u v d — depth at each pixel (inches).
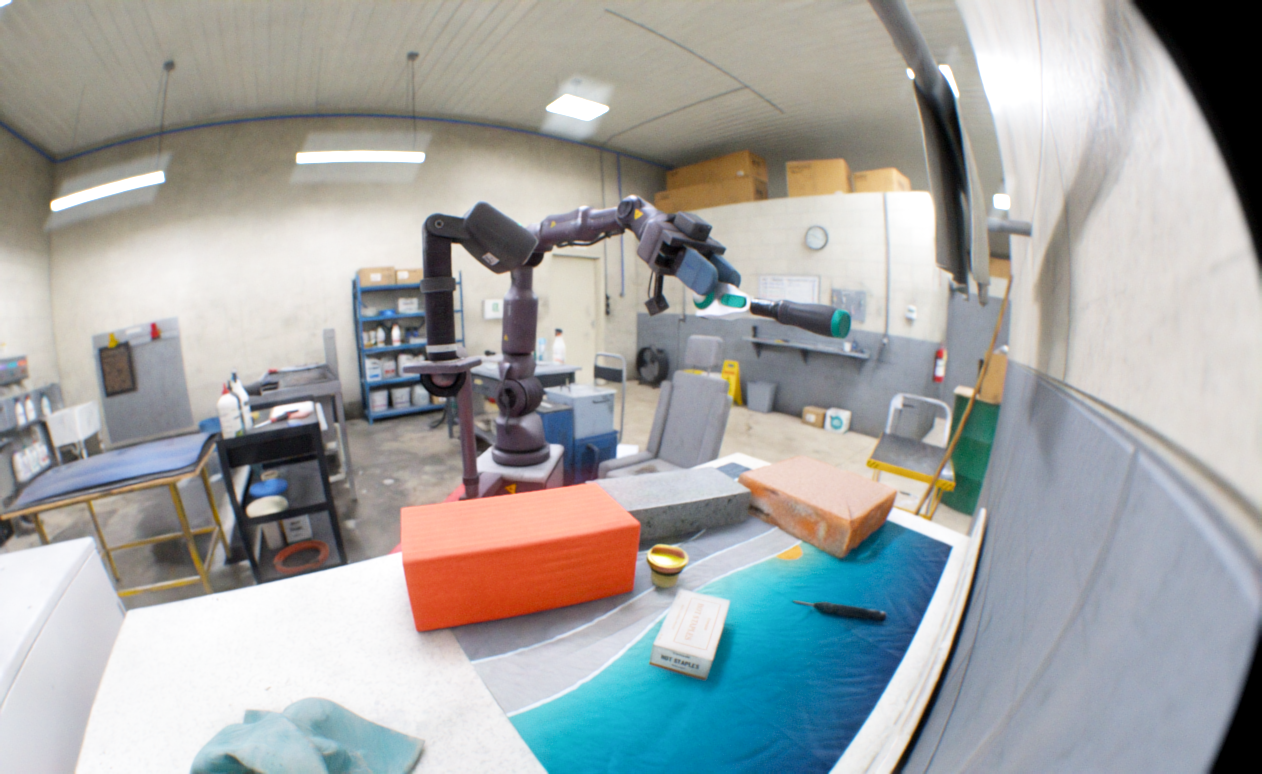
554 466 36.88
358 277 173.17
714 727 11.67
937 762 4.26
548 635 17.08
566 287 252.89
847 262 145.21
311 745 9.53
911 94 89.79
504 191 210.27
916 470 55.41
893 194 114.32
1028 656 2.77
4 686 6.57
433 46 116.43
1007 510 10.30
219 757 7.71
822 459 131.46
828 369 167.87
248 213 153.05
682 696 13.24
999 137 21.96
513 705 13.50
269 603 18.62
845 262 146.09
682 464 98.44
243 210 151.35
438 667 15.38
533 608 18.27
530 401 33.94
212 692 12.58
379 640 16.76
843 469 121.35
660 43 112.36
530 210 220.79
